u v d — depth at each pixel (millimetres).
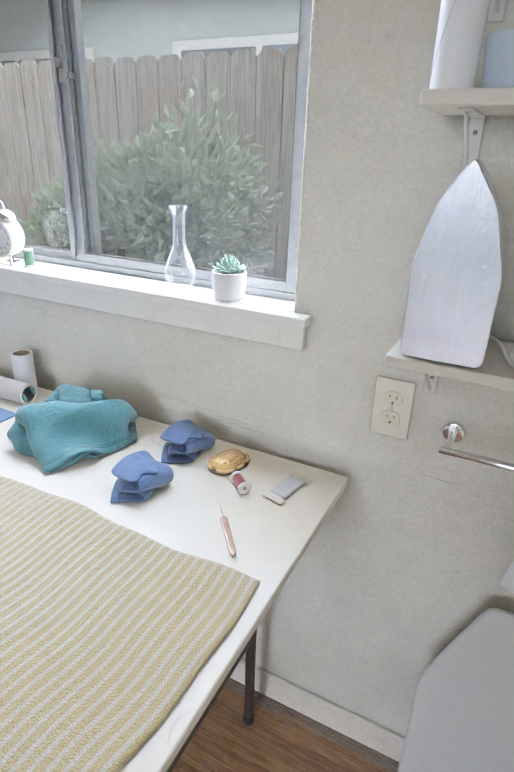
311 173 896
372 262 901
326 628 1251
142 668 645
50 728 576
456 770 1059
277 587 778
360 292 929
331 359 1000
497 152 763
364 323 945
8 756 548
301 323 964
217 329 1081
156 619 713
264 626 1349
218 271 1077
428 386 900
